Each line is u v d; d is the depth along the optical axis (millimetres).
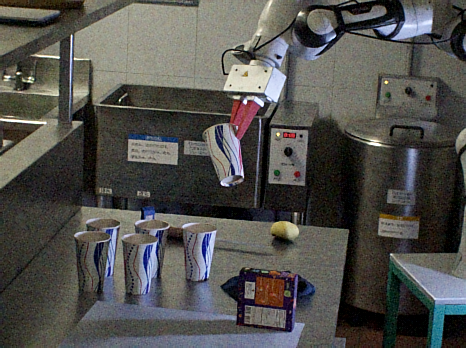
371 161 5158
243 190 5191
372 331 5326
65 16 3131
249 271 2979
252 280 2973
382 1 3159
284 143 5124
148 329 2950
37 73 5750
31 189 3340
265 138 5161
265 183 5332
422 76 5546
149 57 5692
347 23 3116
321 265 3486
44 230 3507
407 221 5159
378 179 5154
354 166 5229
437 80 5492
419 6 3204
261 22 3187
